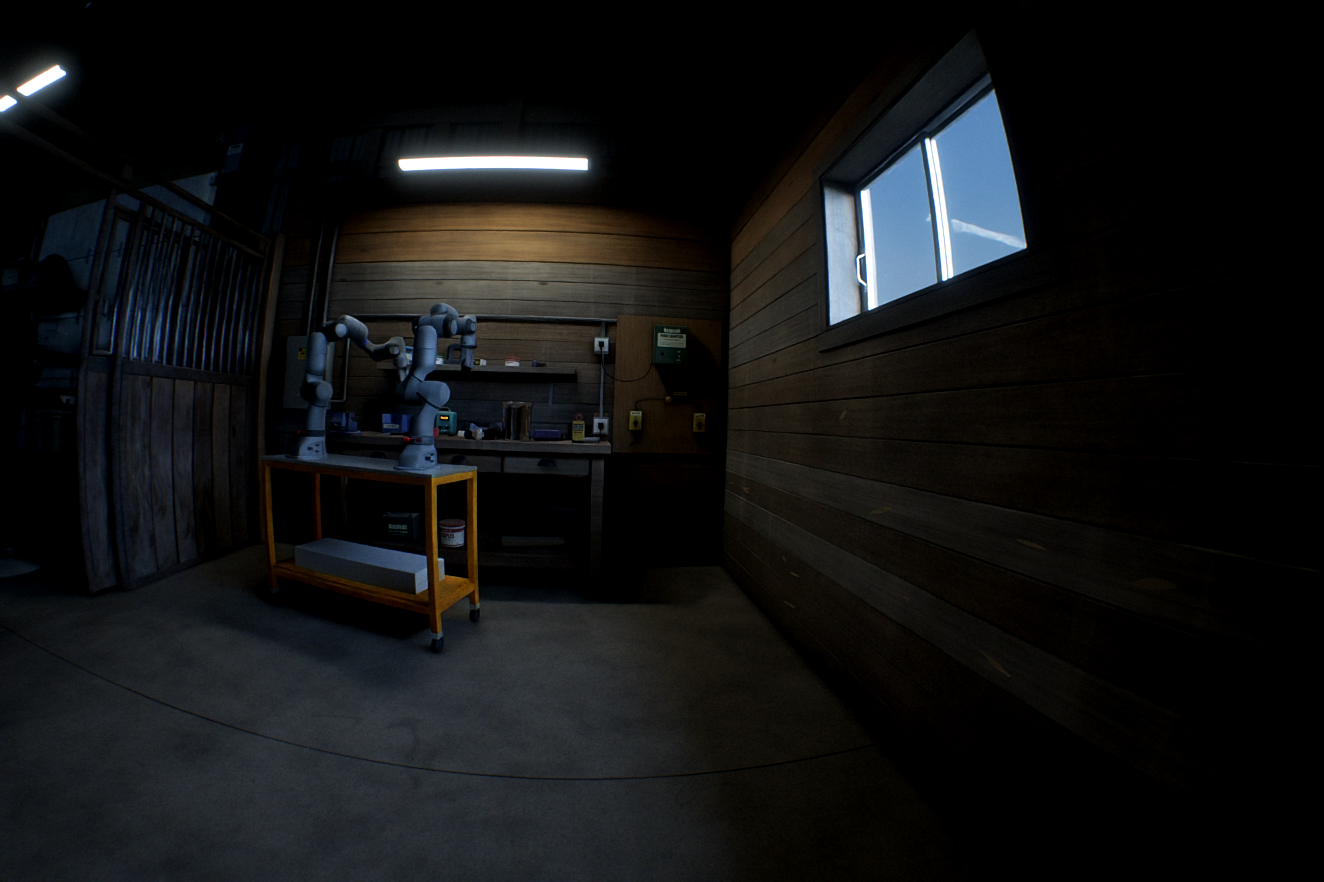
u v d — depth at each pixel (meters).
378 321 2.916
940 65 0.981
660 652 1.873
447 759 1.070
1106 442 0.617
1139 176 0.497
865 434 1.488
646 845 0.832
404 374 2.535
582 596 2.505
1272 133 0.242
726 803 0.976
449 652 1.716
